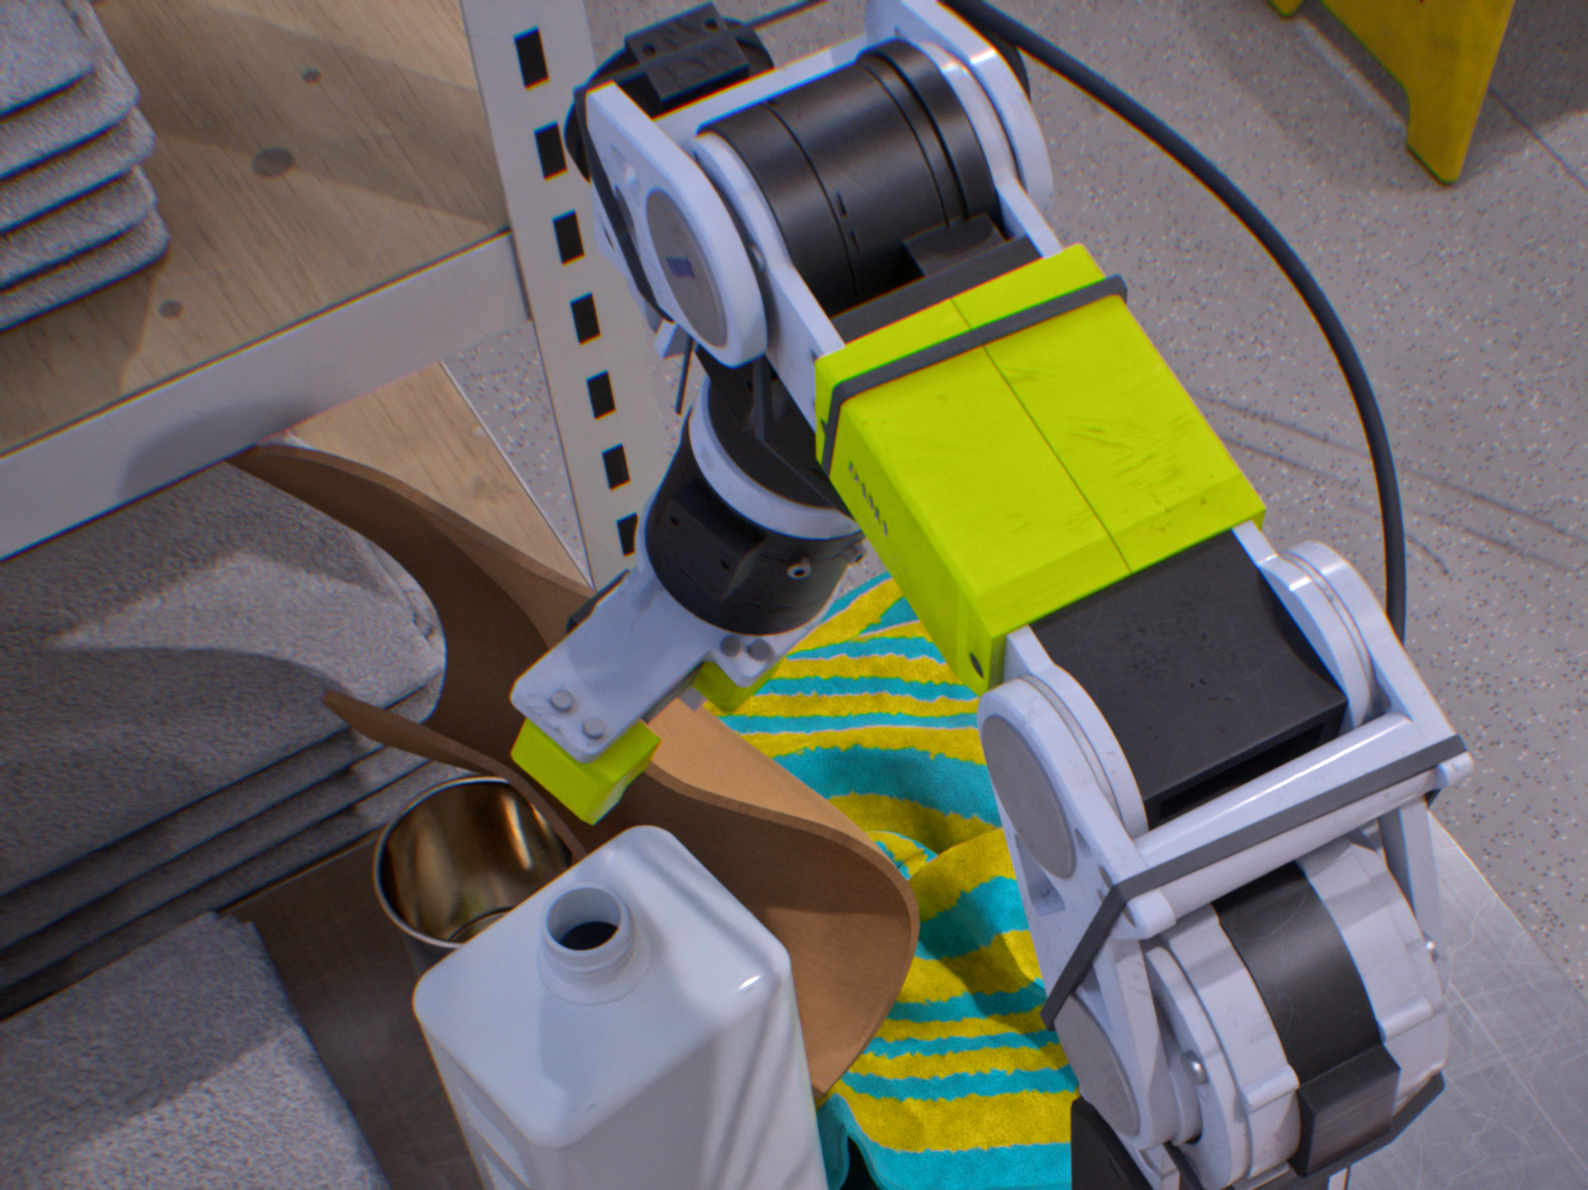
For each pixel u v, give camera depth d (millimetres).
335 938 1076
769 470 745
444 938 1069
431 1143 1034
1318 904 640
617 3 2586
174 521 1213
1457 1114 1029
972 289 648
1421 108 2440
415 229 966
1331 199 2447
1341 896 642
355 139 987
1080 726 599
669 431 2341
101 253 947
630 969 842
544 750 781
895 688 1100
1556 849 2127
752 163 644
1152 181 2462
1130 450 630
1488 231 2425
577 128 754
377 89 999
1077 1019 660
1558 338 2366
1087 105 2508
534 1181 870
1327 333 748
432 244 963
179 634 1182
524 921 861
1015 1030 1046
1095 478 627
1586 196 2442
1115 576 620
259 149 986
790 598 792
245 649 1174
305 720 1168
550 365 1019
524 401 2361
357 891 1086
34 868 1142
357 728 1030
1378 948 642
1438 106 2422
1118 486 626
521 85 918
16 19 879
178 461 965
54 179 910
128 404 935
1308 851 608
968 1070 1037
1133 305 2394
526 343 2391
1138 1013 632
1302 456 2312
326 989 1066
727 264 644
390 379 987
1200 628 618
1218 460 630
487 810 1024
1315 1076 643
